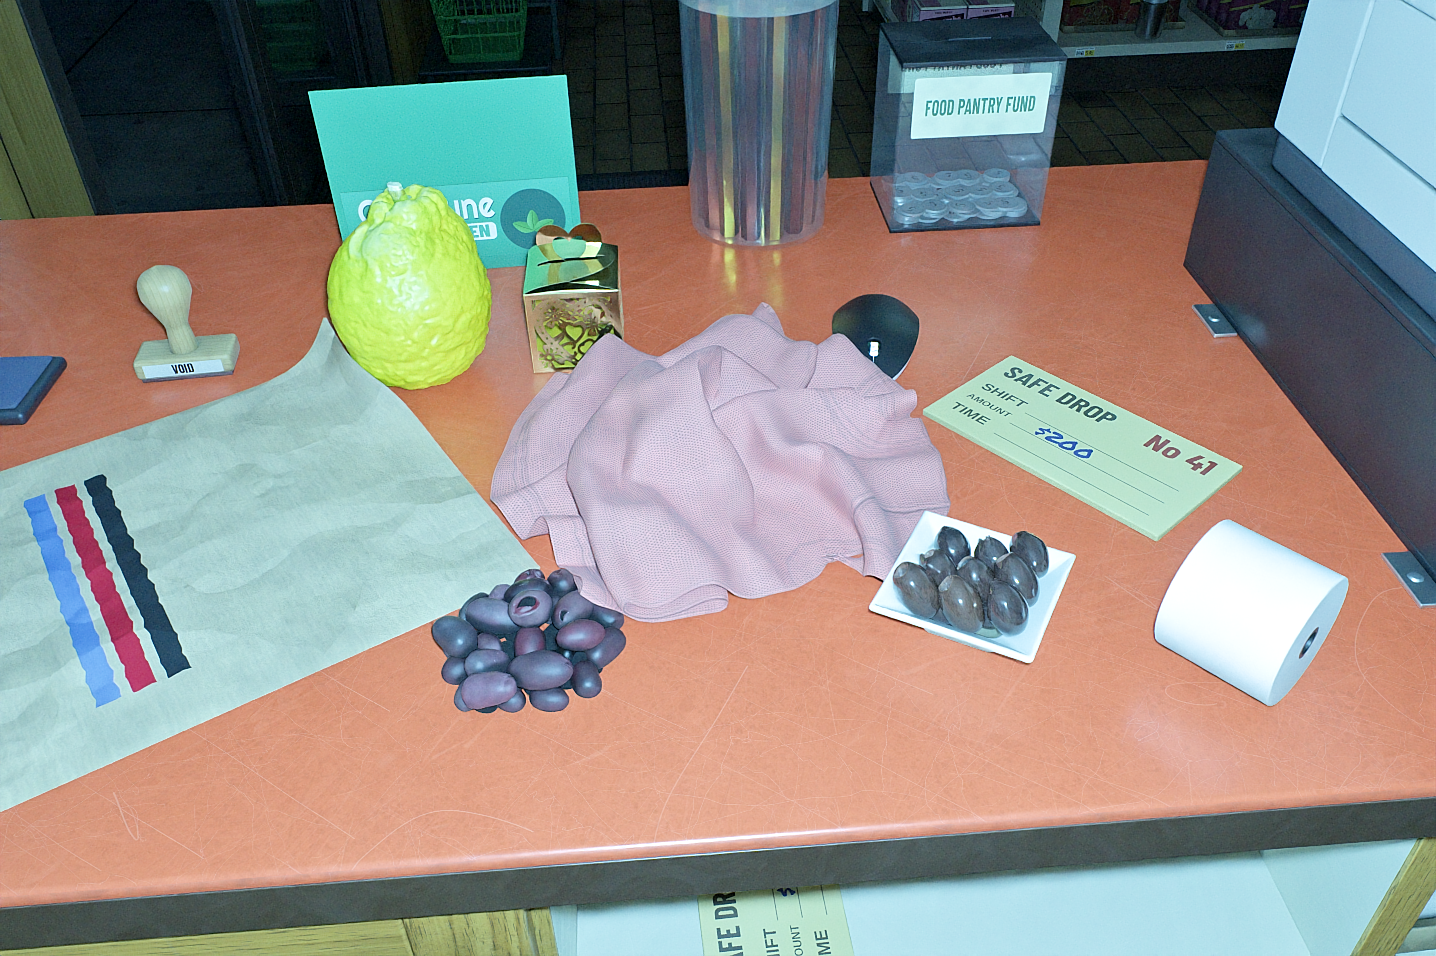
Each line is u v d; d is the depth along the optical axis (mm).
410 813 524
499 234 891
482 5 3613
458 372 766
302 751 552
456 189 866
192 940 541
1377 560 639
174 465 721
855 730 556
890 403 710
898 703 568
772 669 586
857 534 652
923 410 747
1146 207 968
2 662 597
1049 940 730
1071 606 616
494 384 785
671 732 557
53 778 540
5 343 837
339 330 742
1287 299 748
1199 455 705
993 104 881
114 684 585
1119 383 773
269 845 513
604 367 755
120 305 875
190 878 502
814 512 674
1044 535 659
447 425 750
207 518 682
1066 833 523
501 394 776
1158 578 631
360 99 818
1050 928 736
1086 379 777
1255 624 530
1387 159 653
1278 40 3516
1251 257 789
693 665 589
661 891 527
